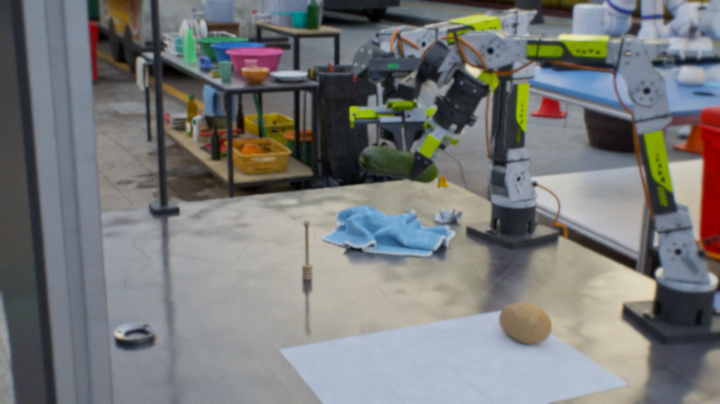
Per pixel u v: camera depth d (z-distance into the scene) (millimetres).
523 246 1858
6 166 864
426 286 1639
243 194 5453
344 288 1623
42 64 584
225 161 5365
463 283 1656
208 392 1243
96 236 628
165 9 9424
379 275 1689
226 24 6477
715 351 1395
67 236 629
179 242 1855
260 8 9849
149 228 1941
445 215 2030
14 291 995
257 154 5028
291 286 1628
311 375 1295
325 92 5031
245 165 5258
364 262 1756
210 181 5734
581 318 1509
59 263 622
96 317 643
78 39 589
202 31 6144
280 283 1642
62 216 615
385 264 1747
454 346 1396
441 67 1456
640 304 1532
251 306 1537
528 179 1873
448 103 1482
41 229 612
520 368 1327
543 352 1380
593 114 6725
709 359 1367
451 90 1481
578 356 1369
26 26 575
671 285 1442
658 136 1393
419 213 2080
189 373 1297
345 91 5044
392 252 1807
